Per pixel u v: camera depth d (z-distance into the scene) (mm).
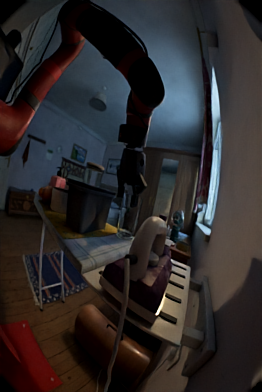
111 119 2713
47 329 453
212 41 198
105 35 127
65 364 282
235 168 257
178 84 1217
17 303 439
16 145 230
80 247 276
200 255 622
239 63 96
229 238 231
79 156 3450
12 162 1645
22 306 458
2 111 116
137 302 142
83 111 2501
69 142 3018
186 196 2151
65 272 1192
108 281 171
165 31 540
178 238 1236
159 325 136
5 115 133
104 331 483
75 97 1953
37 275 879
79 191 334
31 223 1815
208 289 254
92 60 1067
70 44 188
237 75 135
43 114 2048
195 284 308
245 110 147
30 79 169
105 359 373
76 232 349
